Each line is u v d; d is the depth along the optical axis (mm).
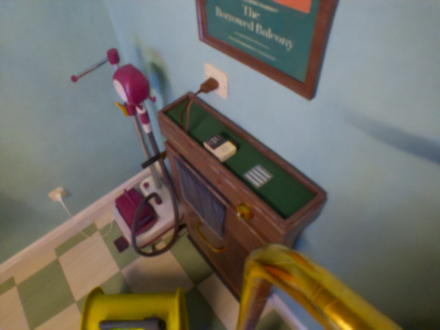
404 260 554
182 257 1679
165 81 1068
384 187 488
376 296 686
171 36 849
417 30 346
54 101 1304
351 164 523
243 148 764
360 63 407
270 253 180
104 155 1666
